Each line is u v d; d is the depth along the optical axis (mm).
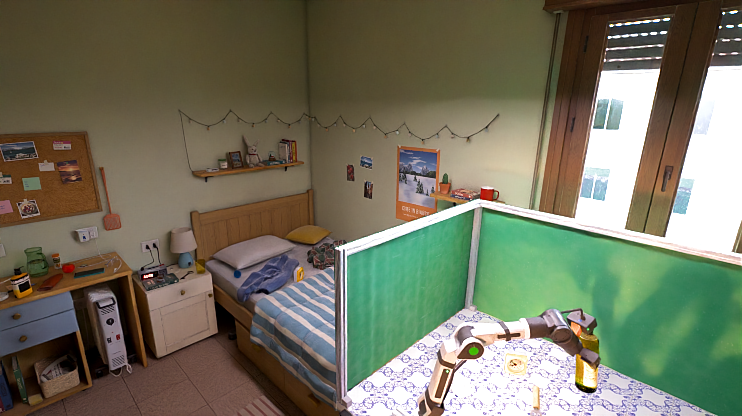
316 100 3448
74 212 2382
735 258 1218
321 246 3094
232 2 2837
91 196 2430
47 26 2122
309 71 3439
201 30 2718
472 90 2344
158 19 2509
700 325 1343
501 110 2237
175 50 2622
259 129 3219
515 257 1807
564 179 2061
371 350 1497
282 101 3327
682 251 1314
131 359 2566
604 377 1537
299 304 2310
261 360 2466
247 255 2880
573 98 1954
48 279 2117
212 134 2932
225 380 2443
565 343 1050
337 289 1256
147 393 2323
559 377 1533
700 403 1387
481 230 1913
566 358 1649
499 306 1926
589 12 1833
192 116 2795
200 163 2911
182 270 2792
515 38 2102
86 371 2296
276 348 2171
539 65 2040
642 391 1465
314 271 2861
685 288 1355
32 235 2263
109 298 2337
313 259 2899
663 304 1412
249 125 3144
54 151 2249
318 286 2519
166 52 2584
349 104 3150
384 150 2968
